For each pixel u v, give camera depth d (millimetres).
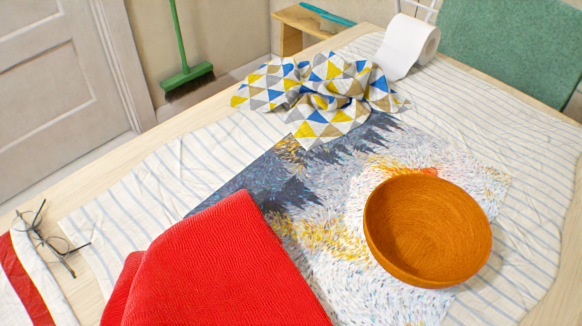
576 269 340
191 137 482
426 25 570
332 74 535
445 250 347
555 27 565
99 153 1676
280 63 585
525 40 621
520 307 315
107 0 1274
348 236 374
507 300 321
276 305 306
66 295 327
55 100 1434
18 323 302
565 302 315
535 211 394
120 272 322
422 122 505
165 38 1572
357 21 1551
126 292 305
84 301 324
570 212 393
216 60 1852
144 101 1646
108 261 353
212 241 332
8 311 309
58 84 1409
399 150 462
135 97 1599
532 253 355
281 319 299
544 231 374
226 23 1769
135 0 1375
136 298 276
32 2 1165
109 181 430
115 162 453
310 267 350
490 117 516
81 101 1528
